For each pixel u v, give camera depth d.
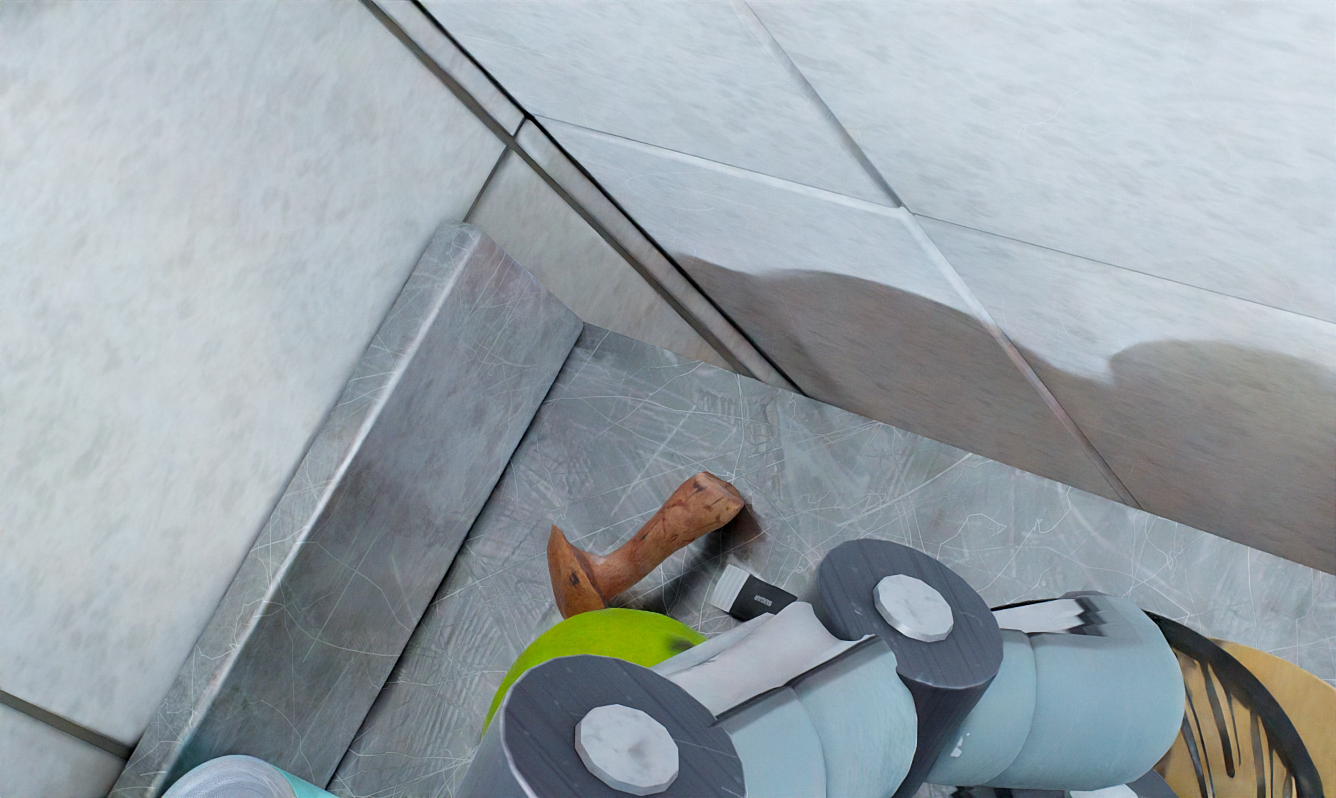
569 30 0.540
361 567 0.596
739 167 0.571
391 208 0.593
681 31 0.502
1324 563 0.636
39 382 0.522
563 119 0.610
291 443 0.589
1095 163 0.453
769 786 0.123
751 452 0.591
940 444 0.562
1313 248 0.437
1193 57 0.388
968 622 0.140
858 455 0.573
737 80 0.513
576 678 0.120
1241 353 0.512
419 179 0.598
